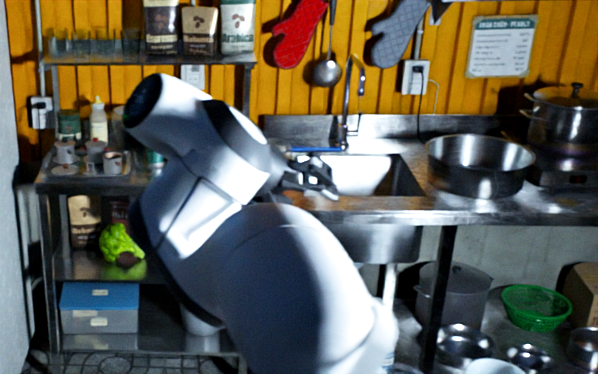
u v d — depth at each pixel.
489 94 2.863
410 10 2.692
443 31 2.801
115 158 2.716
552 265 3.139
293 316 0.531
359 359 0.530
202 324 2.977
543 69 2.830
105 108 3.030
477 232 3.104
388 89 2.886
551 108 2.509
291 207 0.646
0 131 2.640
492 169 2.636
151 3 2.682
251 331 0.554
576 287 2.969
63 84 3.003
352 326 0.531
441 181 2.484
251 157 0.816
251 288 0.569
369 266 3.208
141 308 3.200
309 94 2.937
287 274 0.556
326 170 1.013
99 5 2.861
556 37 2.778
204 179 0.822
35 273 3.354
